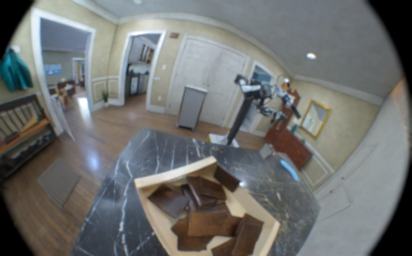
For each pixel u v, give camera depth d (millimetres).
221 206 197
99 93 1338
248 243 73
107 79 1457
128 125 1454
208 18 956
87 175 386
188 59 1637
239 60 1667
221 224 130
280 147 1897
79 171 328
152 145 429
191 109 1710
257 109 842
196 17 948
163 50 1432
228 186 243
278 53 1234
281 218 171
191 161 425
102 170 577
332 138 549
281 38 686
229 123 2578
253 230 102
